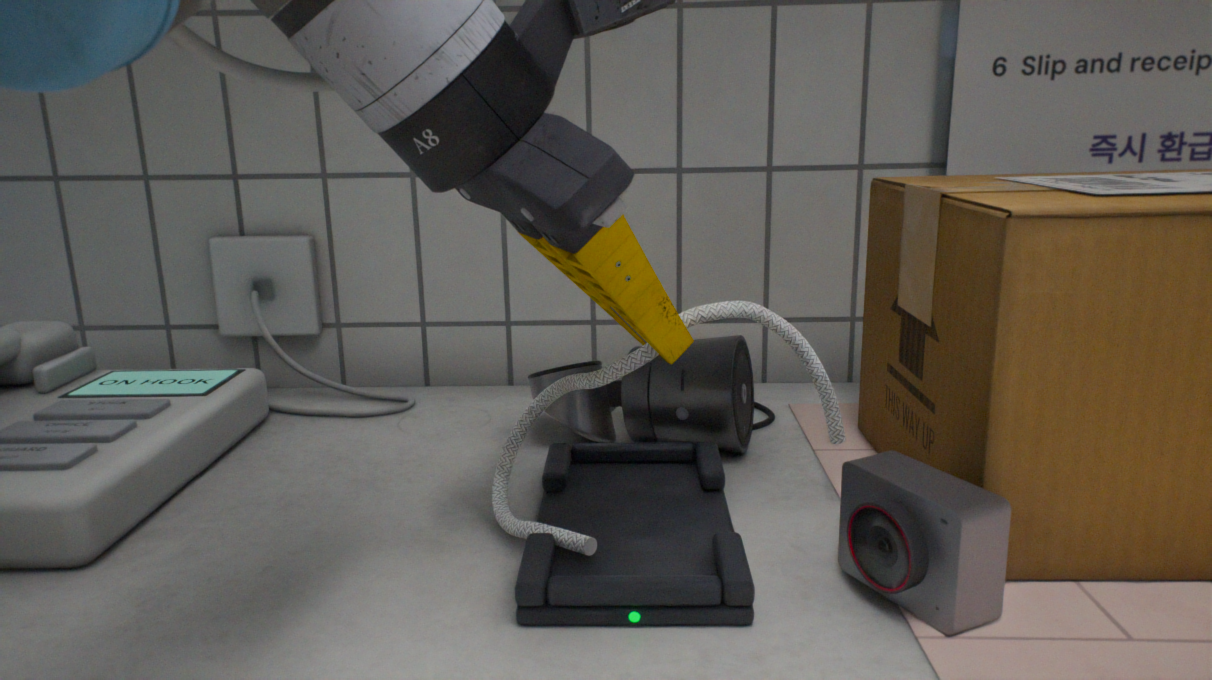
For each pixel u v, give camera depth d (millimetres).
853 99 590
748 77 588
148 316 638
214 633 339
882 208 475
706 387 476
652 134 599
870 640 326
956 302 373
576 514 413
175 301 635
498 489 425
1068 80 580
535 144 302
